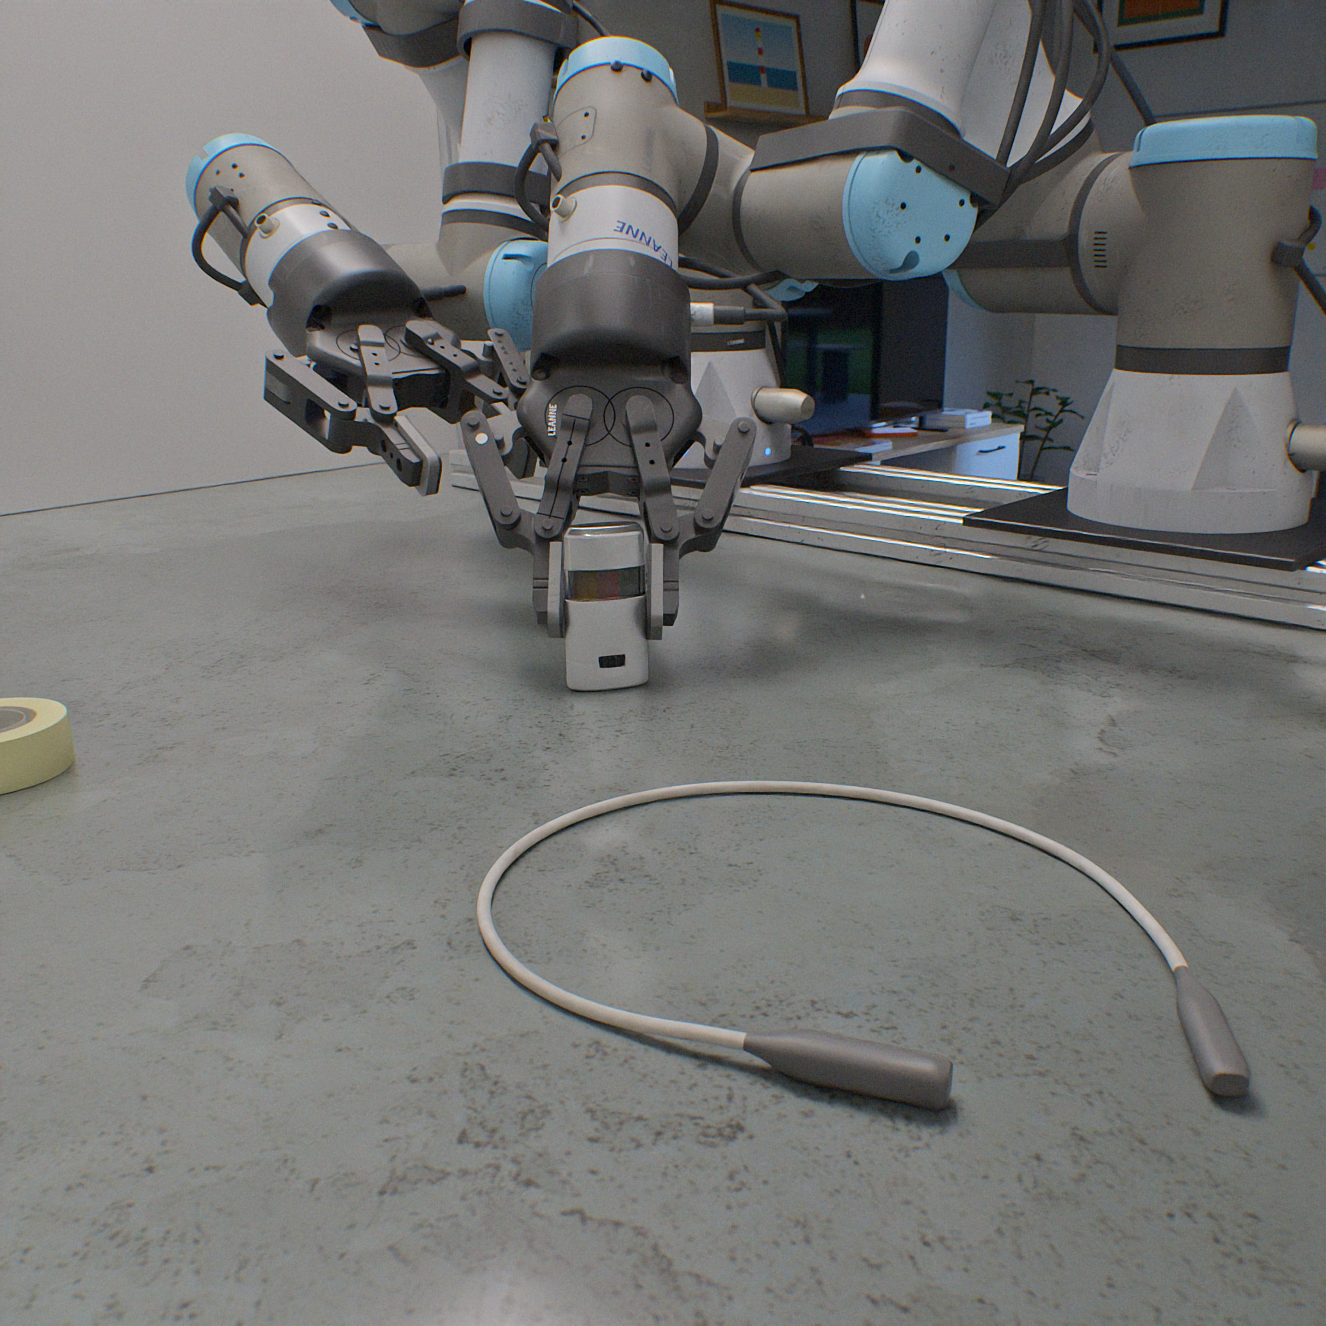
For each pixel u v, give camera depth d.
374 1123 0.272
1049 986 0.319
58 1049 0.300
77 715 0.528
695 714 0.518
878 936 0.344
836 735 0.492
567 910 0.361
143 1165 0.260
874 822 0.415
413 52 0.810
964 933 0.345
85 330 0.992
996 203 0.574
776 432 0.925
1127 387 0.691
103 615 0.683
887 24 0.581
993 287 0.781
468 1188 0.252
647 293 0.569
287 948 0.343
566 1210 0.246
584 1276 0.230
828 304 4.193
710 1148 0.263
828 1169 0.256
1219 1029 0.286
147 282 1.020
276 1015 0.312
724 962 0.333
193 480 1.080
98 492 1.024
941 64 0.573
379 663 0.592
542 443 0.567
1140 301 0.678
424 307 0.678
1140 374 0.685
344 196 1.131
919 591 0.706
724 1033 0.290
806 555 0.798
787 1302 0.223
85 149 0.966
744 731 0.498
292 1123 0.272
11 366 0.958
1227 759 0.463
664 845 0.401
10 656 0.612
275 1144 0.266
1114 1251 0.234
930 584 0.722
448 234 0.738
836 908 0.360
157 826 0.420
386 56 0.837
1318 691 0.534
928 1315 0.220
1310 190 0.653
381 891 0.374
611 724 0.508
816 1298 0.224
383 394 0.609
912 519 0.765
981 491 0.866
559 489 0.554
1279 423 0.668
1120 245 0.683
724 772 0.458
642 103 0.615
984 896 0.365
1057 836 0.403
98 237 0.986
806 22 4.176
